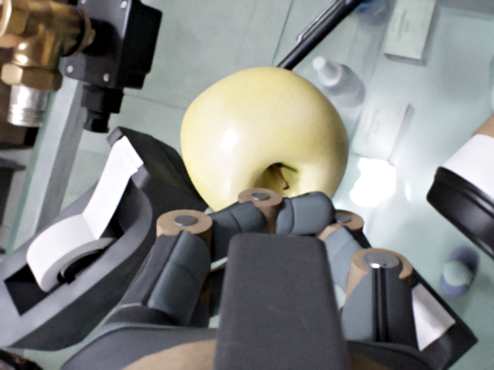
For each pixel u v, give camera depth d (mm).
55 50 273
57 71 280
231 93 221
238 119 212
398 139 675
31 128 1786
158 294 104
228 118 214
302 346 52
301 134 212
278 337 53
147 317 97
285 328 54
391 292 123
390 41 692
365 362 70
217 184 220
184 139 232
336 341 53
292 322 55
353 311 120
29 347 296
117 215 290
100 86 326
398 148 691
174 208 274
